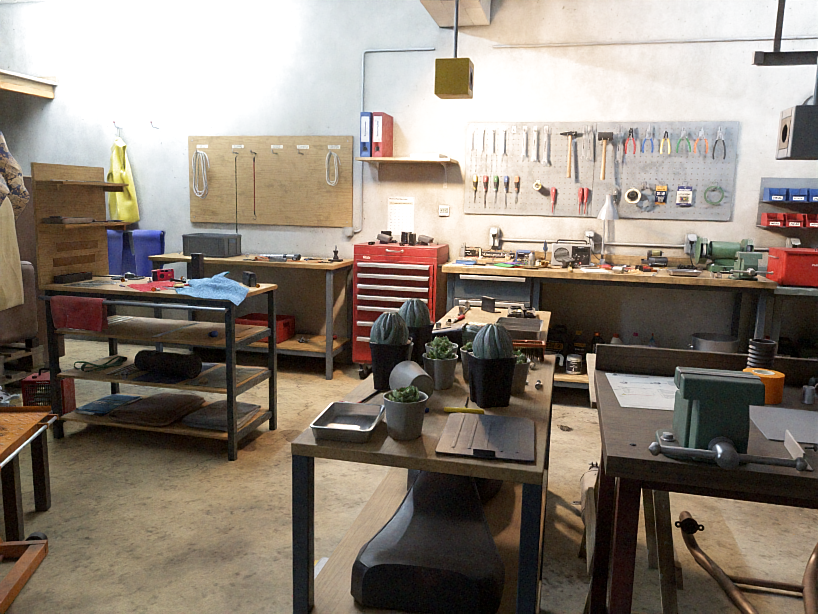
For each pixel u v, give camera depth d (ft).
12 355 13.734
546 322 8.805
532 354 6.386
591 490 7.970
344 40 16.100
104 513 8.923
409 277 14.863
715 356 5.588
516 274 13.652
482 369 4.809
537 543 3.841
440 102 15.762
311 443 4.113
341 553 5.032
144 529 8.524
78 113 18.182
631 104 14.752
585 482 9.482
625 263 15.229
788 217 14.265
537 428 4.483
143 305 10.539
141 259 17.903
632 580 4.105
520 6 15.011
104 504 9.180
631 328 15.467
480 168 15.720
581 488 9.551
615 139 14.898
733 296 14.828
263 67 16.700
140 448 11.219
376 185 16.443
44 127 18.511
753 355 5.252
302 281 17.308
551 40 14.958
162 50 17.300
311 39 16.294
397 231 16.487
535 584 3.882
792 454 3.905
